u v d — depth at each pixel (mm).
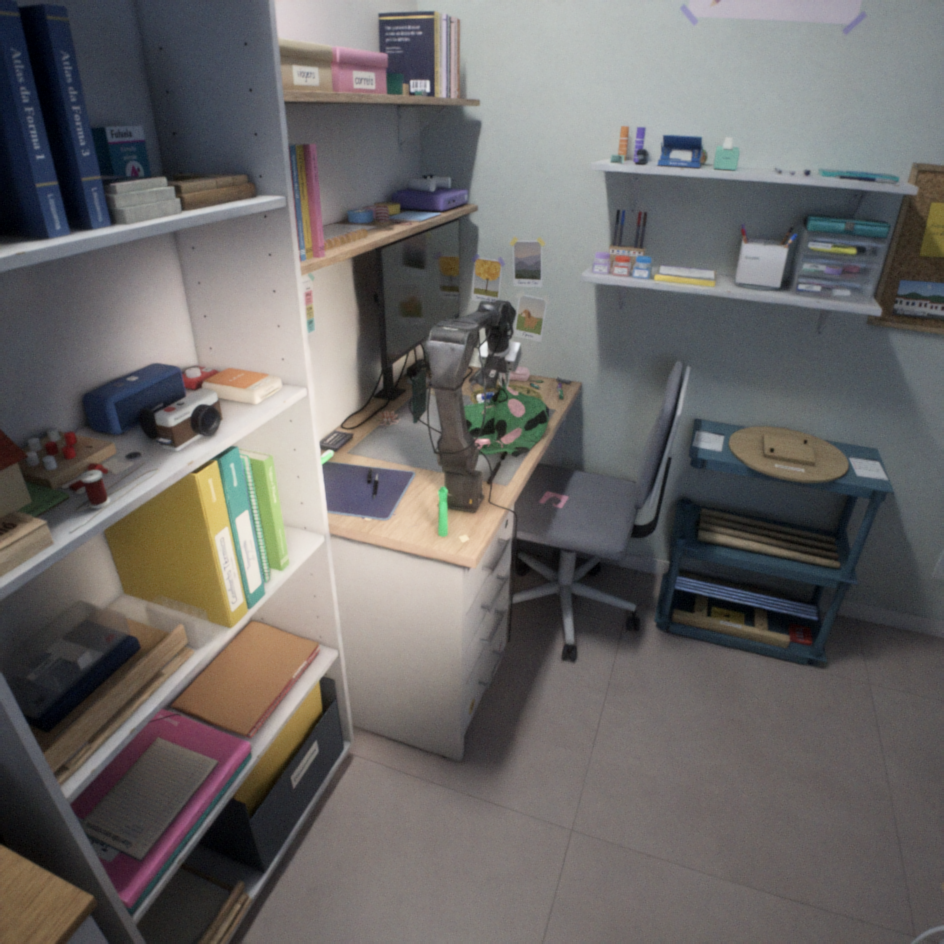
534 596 2224
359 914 1412
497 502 1552
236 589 1126
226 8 941
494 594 1803
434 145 2044
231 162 1058
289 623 1576
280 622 1587
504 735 1844
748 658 2117
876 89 1588
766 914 1417
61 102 701
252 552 1152
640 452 2290
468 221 2121
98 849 1066
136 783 1173
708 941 1369
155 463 957
